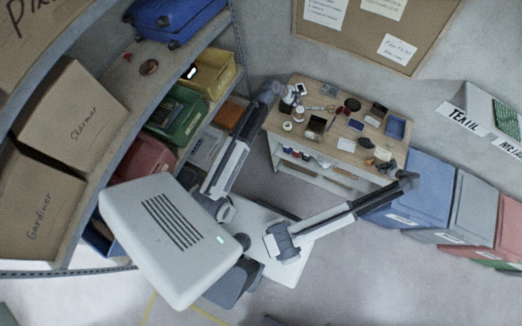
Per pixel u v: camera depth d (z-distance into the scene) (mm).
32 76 302
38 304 1410
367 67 1151
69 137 515
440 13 694
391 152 1266
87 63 714
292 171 2066
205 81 1332
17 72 268
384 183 1313
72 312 1482
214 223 341
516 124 836
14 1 179
